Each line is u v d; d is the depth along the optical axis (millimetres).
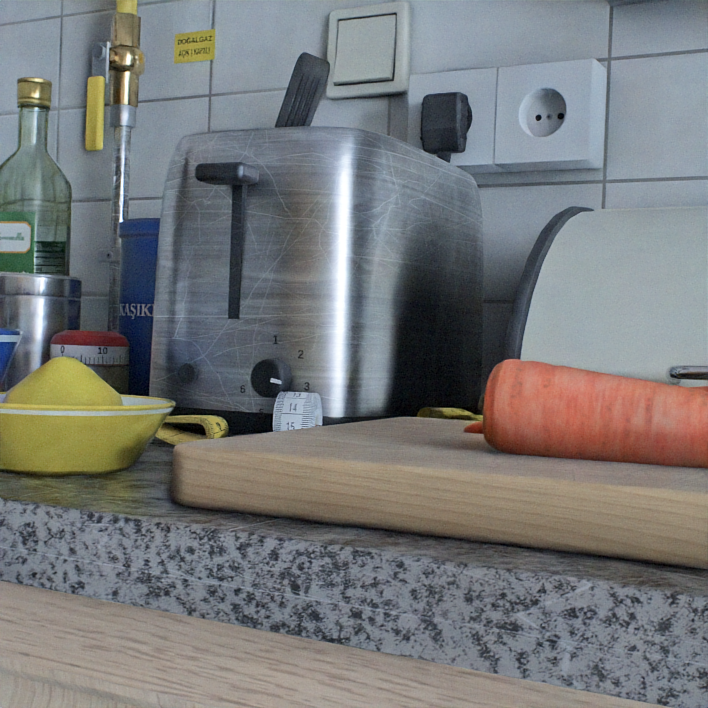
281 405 583
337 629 325
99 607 407
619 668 284
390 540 336
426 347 709
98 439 453
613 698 316
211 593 346
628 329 667
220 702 381
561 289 702
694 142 853
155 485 439
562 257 722
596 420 379
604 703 317
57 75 1169
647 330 661
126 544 363
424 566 311
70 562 374
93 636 409
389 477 350
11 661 430
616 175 882
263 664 373
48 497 397
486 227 935
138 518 361
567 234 744
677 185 859
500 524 334
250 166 630
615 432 377
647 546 314
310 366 633
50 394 462
